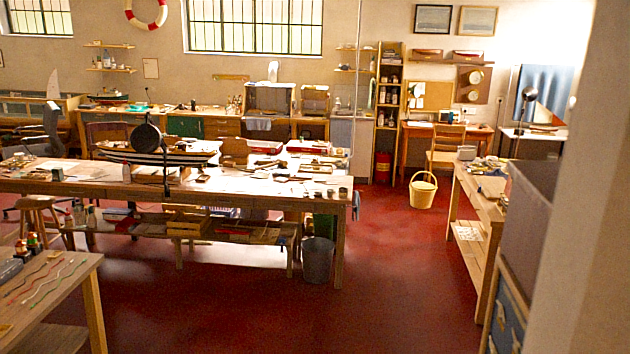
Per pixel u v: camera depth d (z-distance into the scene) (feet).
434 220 16.915
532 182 3.172
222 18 20.717
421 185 17.884
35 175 12.516
